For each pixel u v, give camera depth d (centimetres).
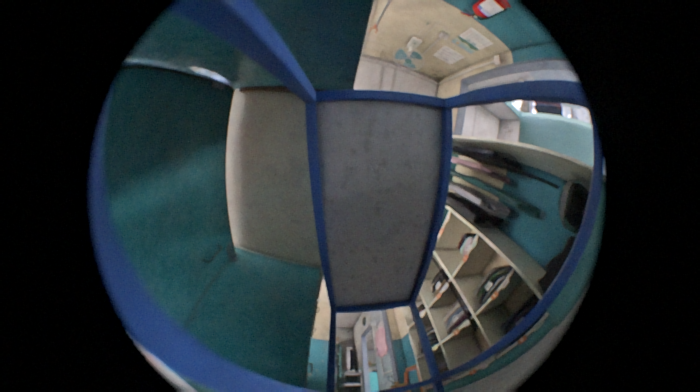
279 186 69.2
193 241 41.3
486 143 81.1
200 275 43.1
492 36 49.1
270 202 71.7
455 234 127.0
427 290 130.3
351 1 9.2
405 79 207.2
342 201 53.3
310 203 72.2
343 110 43.8
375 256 61.4
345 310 70.6
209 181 49.7
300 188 69.7
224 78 36.3
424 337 49.0
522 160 65.9
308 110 40.8
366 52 183.4
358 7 10.3
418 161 49.2
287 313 53.3
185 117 28.7
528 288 44.4
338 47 22.2
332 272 64.0
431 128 45.5
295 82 23.5
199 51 14.3
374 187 51.9
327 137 46.5
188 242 38.3
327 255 57.0
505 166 26.0
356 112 44.1
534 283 30.2
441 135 46.2
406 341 160.1
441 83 196.8
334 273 64.3
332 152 48.0
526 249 59.5
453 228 124.6
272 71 17.2
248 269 69.0
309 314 55.8
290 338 42.5
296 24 14.6
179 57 12.0
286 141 62.8
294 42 20.5
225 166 59.3
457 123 166.3
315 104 40.6
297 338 43.4
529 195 65.4
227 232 67.1
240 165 65.3
